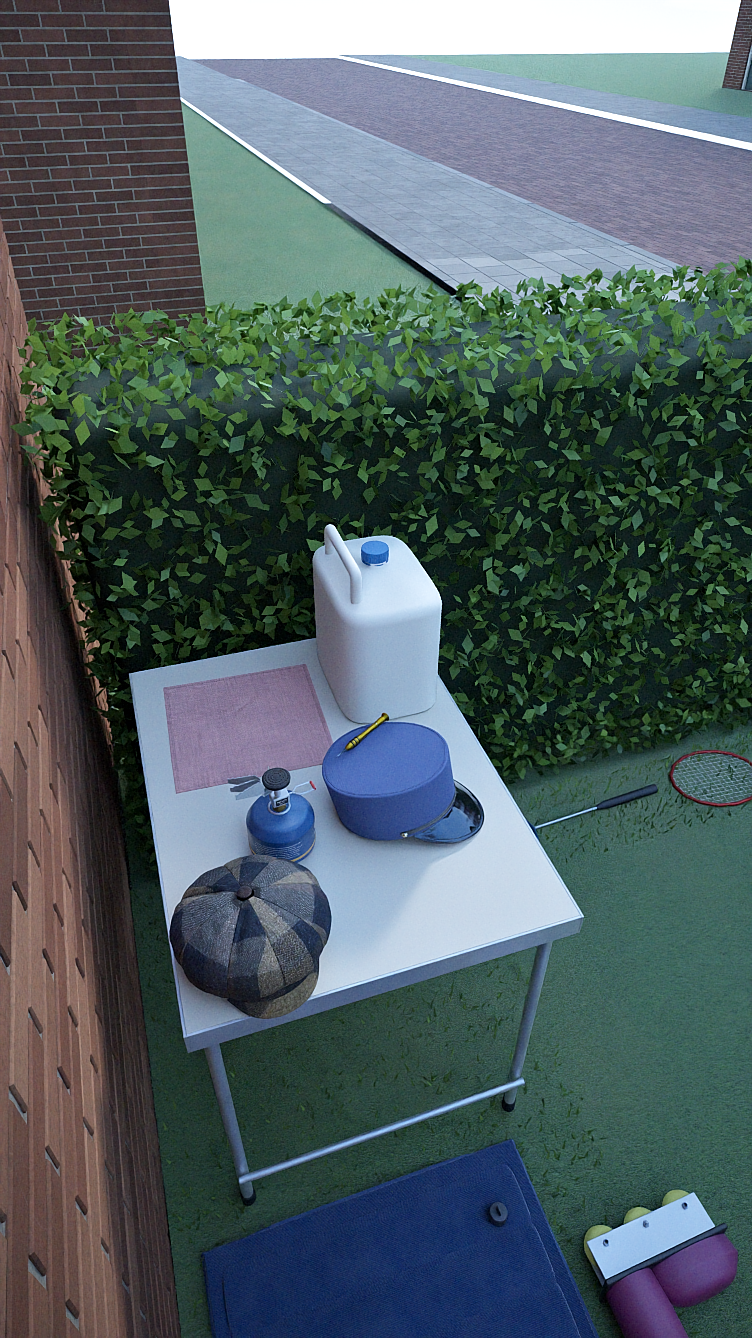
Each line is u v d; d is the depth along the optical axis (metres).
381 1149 1.650
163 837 1.369
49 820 1.152
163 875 1.310
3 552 1.222
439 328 1.807
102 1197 0.993
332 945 1.217
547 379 1.775
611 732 2.676
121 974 1.607
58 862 1.154
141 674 1.694
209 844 1.359
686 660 2.457
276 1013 1.127
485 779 1.476
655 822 2.294
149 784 1.460
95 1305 0.847
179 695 1.643
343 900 1.277
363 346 1.736
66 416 1.598
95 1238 0.908
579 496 1.911
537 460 1.861
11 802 0.928
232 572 1.754
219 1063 1.232
